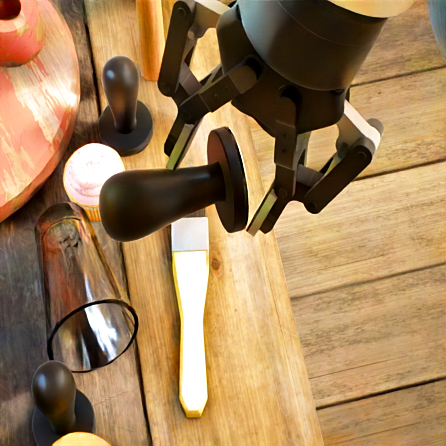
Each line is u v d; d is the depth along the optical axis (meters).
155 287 0.991
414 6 2.274
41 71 1.070
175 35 0.594
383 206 2.049
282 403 0.933
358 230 2.027
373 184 2.072
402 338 1.920
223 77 0.588
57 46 1.083
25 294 0.993
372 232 2.023
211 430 0.924
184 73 0.623
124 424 0.931
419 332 1.924
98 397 0.943
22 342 0.971
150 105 1.087
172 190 0.643
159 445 0.920
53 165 1.040
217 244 1.009
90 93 1.098
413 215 2.037
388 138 2.120
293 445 0.915
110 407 0.938
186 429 0.926
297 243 2.019
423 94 2.166
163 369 0.953
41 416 0.926
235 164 0.638
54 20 1.100
